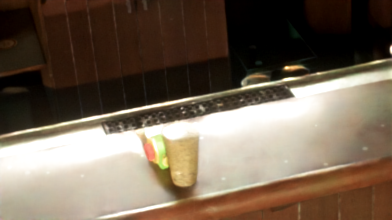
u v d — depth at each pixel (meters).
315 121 2.610
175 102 2.751
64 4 4.043
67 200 2.395
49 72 4.188
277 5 4.976
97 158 2.534
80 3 4.059
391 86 2.729
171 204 2.316
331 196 2.727
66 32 4.102
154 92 4.338
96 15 4.101
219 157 2.503
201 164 2.483
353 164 2.400
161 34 4.217
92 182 2.450
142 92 4.323
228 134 2.586
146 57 4.249
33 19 4.559
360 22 4.705
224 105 2.741
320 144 2.521
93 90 4.257
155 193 2.395
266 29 4.921
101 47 4.173
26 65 4.184
